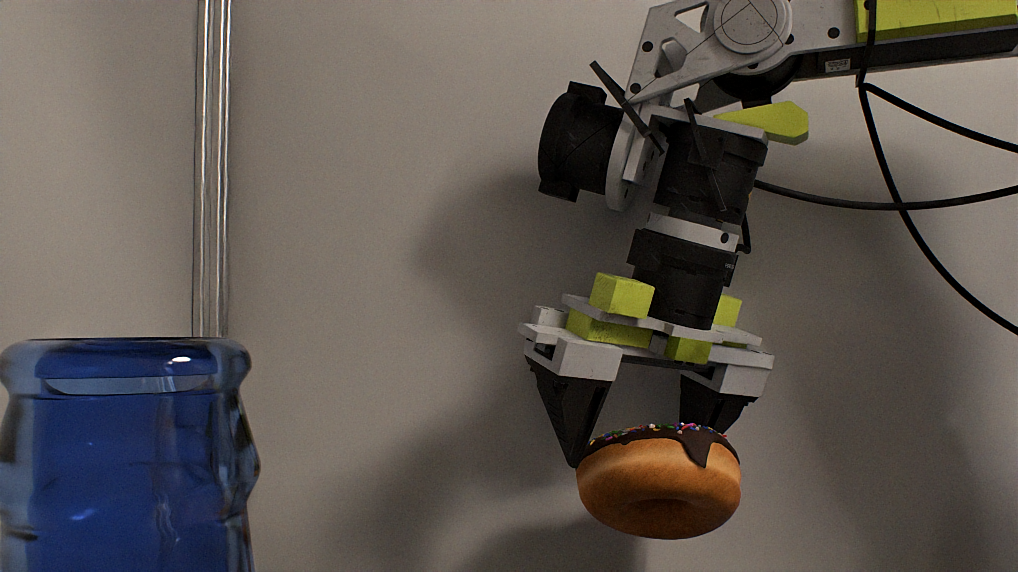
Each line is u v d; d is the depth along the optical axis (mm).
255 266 605
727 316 552
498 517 591
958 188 589
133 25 497
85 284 443
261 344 602
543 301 596
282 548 595
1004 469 579
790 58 478
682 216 497
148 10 517
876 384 585
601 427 591
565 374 463
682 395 560
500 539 590
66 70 424
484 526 591
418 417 596
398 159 604
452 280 599
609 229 597
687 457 474
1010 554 576
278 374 601
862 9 445
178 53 563
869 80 595
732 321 555
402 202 603
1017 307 584
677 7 477
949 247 587
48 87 408
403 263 601
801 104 596
